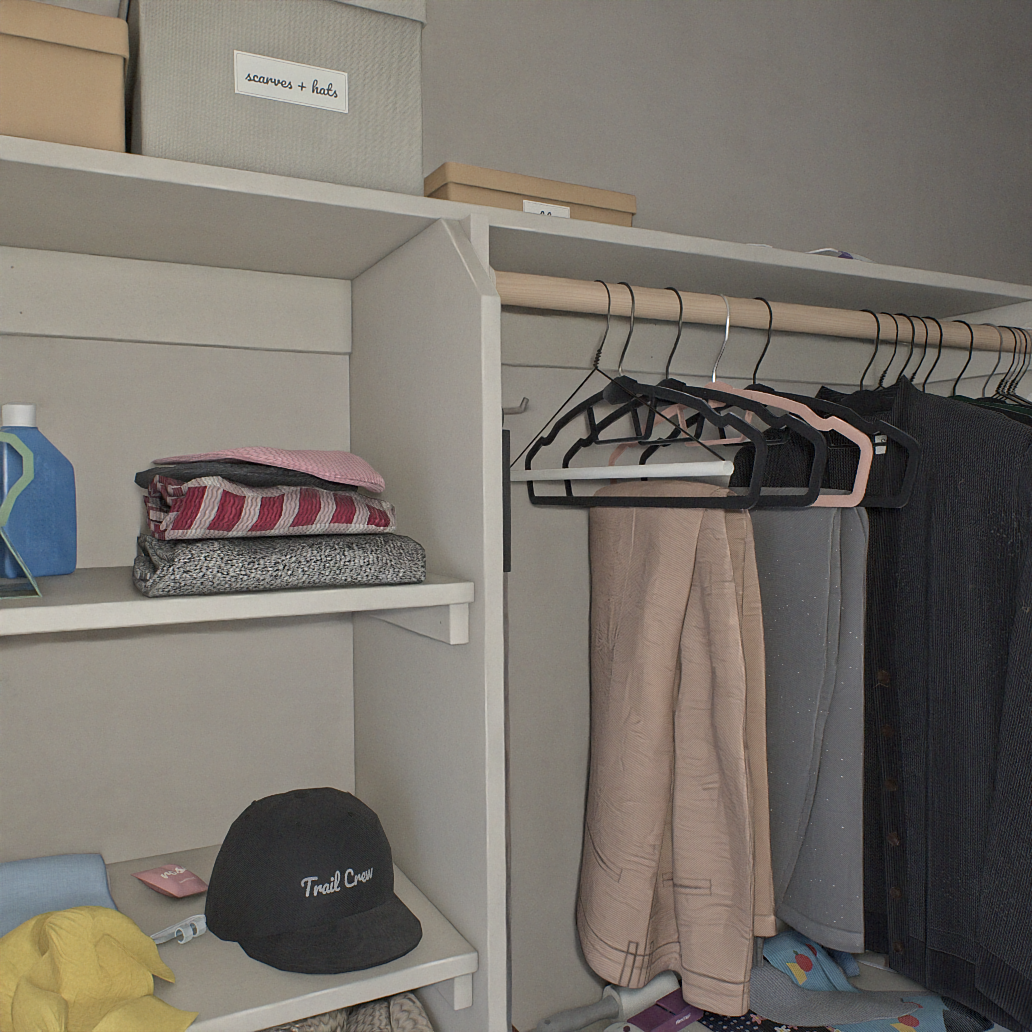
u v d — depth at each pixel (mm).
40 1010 663
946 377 1389
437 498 880
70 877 925
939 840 1017
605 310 941
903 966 1078
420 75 863
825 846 969
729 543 936
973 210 1641
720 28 1377
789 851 973
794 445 1200
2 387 962
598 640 1045
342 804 886
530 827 1259
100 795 1013
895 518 1064
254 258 1004
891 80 1541
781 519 979
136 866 1008
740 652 858
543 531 1258
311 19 815
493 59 1209
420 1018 905
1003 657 956
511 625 1239
